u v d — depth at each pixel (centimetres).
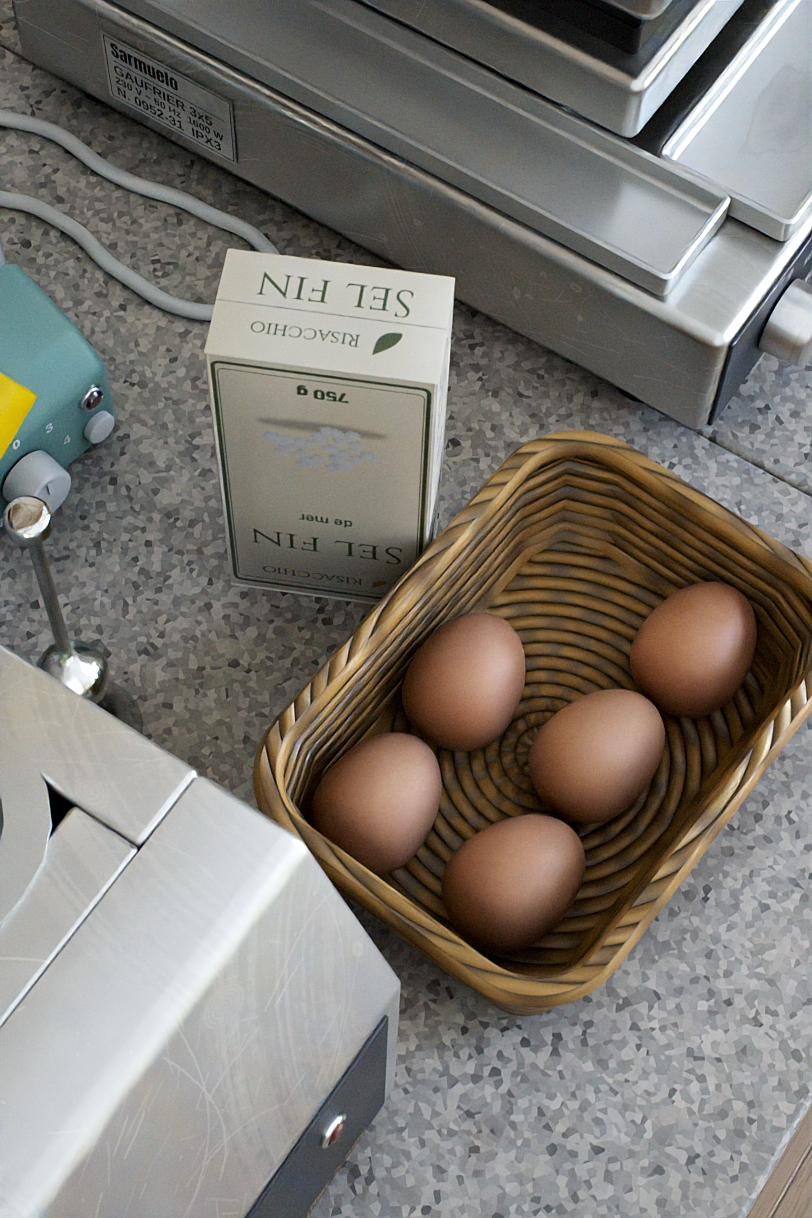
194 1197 55.4
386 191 82.5
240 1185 56.8
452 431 84.9
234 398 69.4
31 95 93.1
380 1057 63.1
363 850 72.1
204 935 54.1
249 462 72.9
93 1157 52.1
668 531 78.6
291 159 84.8
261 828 55.5
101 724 56.9
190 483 83.6
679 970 74.2
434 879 75.1
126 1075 52.5
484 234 80.7
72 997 53.2
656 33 77.1
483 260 82.1
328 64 82.9
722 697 75.7
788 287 80.5
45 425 79.3
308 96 81.5
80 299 87.8
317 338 67.5
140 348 86.7
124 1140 52.8
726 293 78.3
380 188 82.6
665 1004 73.6
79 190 90.6
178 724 78.5
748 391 86.1
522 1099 71.9
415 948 74.4
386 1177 70.6
